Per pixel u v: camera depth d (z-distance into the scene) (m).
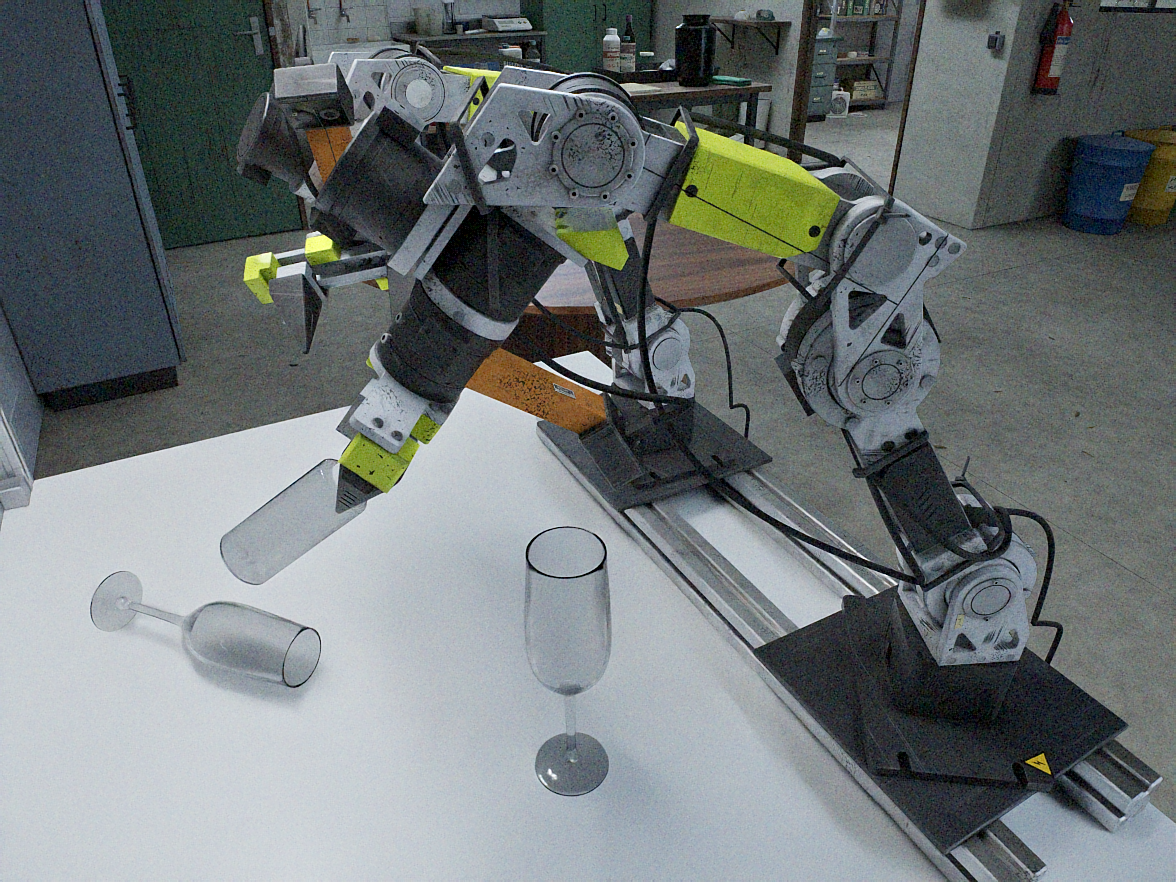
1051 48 4.011
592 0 6.237
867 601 0.702
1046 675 0.624
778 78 5.555
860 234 0.381
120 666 0.698
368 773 0.606
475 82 0.401
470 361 0.426
